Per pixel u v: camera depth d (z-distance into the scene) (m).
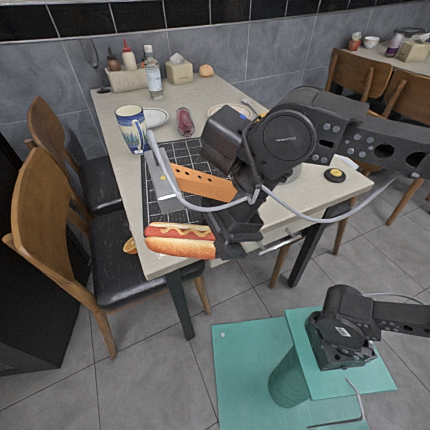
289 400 0.804
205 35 1.344
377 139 0.220
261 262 1.383
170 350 1.075
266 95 1.776
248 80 1.635
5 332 0.767
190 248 0.384
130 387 0.984
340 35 1.718
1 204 0.781
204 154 0.323
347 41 1.776
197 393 0.968
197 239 0.393
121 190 0.708
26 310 0.856
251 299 1.233
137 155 0.834
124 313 1.189
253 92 1.712
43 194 0.723
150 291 0.816
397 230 1.537
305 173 0.757
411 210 1.657
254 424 0.895
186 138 0.910
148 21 1.195
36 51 1.096
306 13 1.511
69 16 1.069
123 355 1.063
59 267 0.602
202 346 1.085
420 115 1.245
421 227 1.553
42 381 1.005
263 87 1.721
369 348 0.440
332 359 0.463
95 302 0.786
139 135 0.724
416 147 0.210
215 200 0.356
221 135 0.290
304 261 1.074
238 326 1.131
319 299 1.230
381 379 0.496
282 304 1.214
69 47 1.133
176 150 0.848
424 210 1.657
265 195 0.326
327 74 1.894
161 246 0.383
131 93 1.228
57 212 0.765
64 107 1.277
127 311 1.196
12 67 1.097
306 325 0.560
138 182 0.733
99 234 0.956
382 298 1.231
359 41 1.704
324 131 0.225
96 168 1.257
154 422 0.911
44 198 0.720
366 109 0.223
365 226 1.561
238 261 1.389
